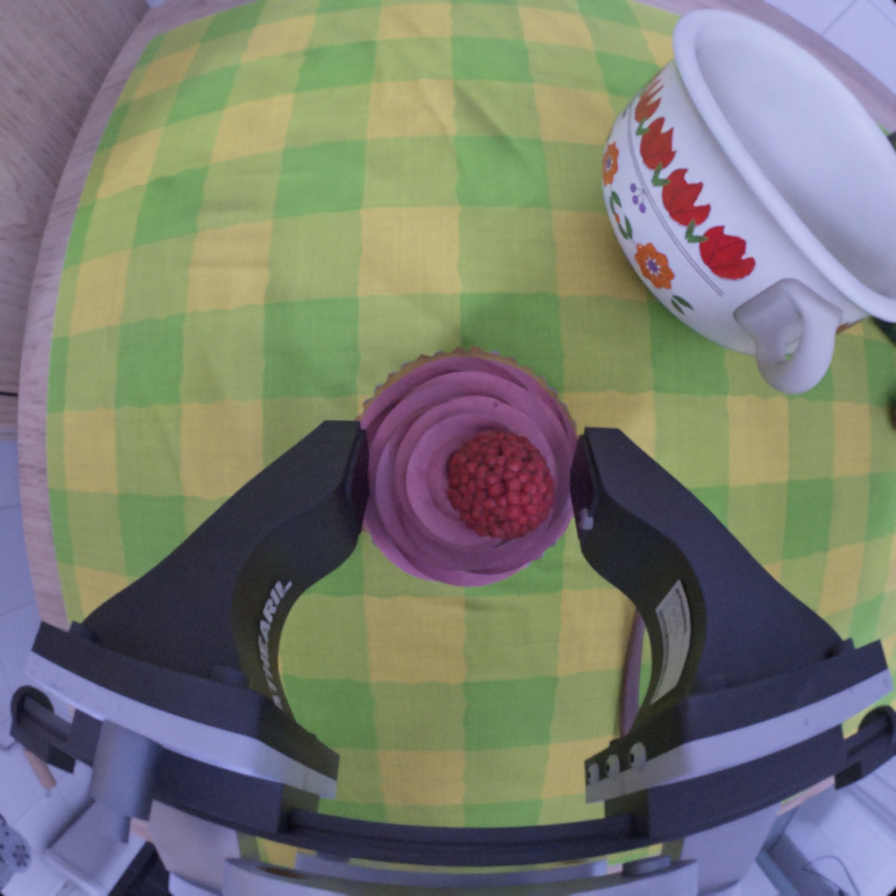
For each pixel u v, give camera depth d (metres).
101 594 0.154
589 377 0.155
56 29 0.093
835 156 0.093
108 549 0.154
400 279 0.154
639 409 0.155
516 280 0.154
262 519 0.078
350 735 0.156
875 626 0.159
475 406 0.096
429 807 0.157
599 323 0.155
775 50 0.070
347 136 0.153
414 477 0.090
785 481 0.156
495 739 0.157
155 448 0.154
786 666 0.051
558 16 0.152
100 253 0.152
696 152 0.080
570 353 0.155
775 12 0.154
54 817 0.393
